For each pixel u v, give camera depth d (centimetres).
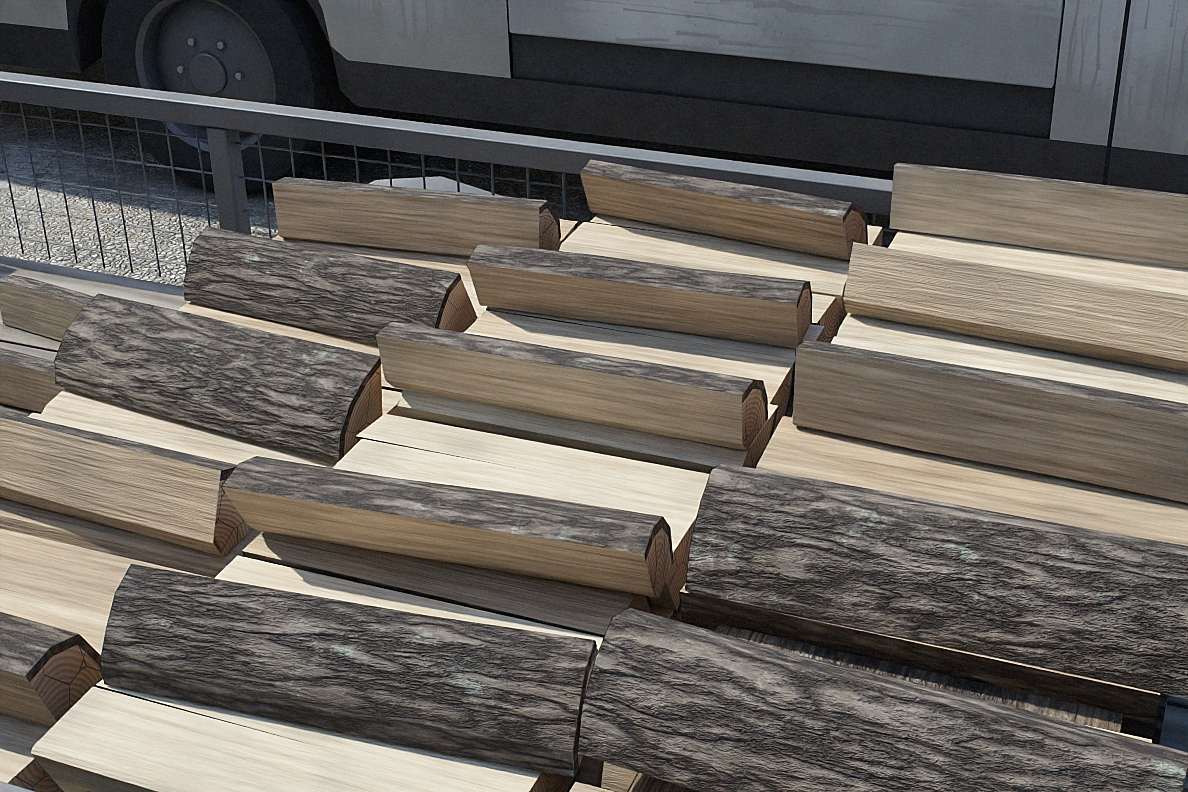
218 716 136.4
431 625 133.8
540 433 179.8
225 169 270.8
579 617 147.6
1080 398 150.7
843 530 136.5
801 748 115.6
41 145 502.3
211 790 128.5
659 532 147.0
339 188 233.0
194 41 445.8
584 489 166.6
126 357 195.9
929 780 112.2
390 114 522.0
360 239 235.2
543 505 148.1
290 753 132.1
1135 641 127.6
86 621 158.2
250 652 135.6
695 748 118.3
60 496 172.4
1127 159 361.8
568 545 143.6
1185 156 356.3
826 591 136.0
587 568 146.5
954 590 132.4
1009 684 133.3
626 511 148.0
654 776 120.1
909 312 182.9
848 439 163.0
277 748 132.7
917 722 114.1
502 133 251.6
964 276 180.4
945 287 181.2
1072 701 131.9
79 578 164.5
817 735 115.6
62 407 197.5
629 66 397.0
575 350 194.0
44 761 133.8
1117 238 198.3
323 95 439.5
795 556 136.9
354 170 478.9
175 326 196.7
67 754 132.5
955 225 205.2
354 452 173.9
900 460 159.4
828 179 232.8
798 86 383.2
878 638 135.4
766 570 137.6
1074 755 110.2
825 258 215.7
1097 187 196.8
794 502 139.0
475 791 127.8
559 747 128.2
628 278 192.8
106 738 134.2
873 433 161.2
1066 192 198.3
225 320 217.4
